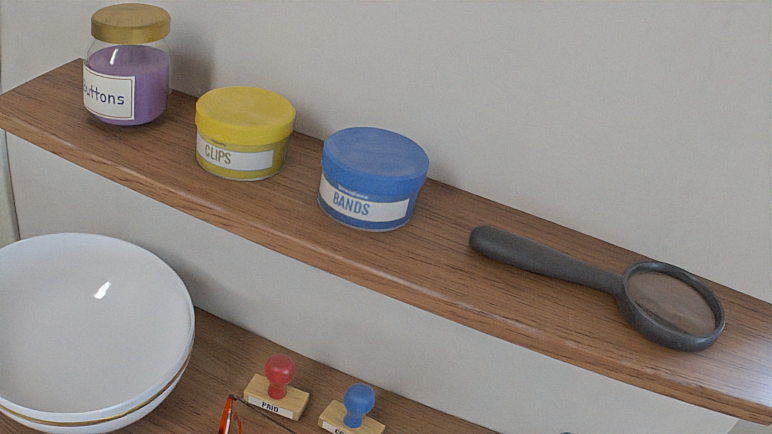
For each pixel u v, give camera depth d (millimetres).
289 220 421
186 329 577
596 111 430
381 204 416
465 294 390
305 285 609
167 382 494
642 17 386
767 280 434
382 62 471
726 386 352
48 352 564
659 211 446
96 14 440
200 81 540
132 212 654
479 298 390
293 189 452
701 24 372
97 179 652
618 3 388
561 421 579
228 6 494
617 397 541
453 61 451
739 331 402
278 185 453
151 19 445
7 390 499
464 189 498
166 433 536
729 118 394
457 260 418
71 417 433
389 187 407
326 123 514
